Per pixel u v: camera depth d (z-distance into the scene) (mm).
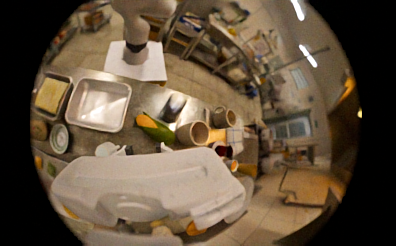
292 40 1626
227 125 387
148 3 117
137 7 117
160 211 52
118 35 855
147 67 438
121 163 74
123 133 236
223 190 60
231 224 284
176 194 53
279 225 170
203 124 309
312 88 1720
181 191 56
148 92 301
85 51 532
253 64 1347
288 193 336
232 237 202
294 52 2089
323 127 1325
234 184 75
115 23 773
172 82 1343
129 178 62
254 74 1733
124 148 117
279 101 3065
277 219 220
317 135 1520
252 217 316
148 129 236
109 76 221
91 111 179
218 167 84
